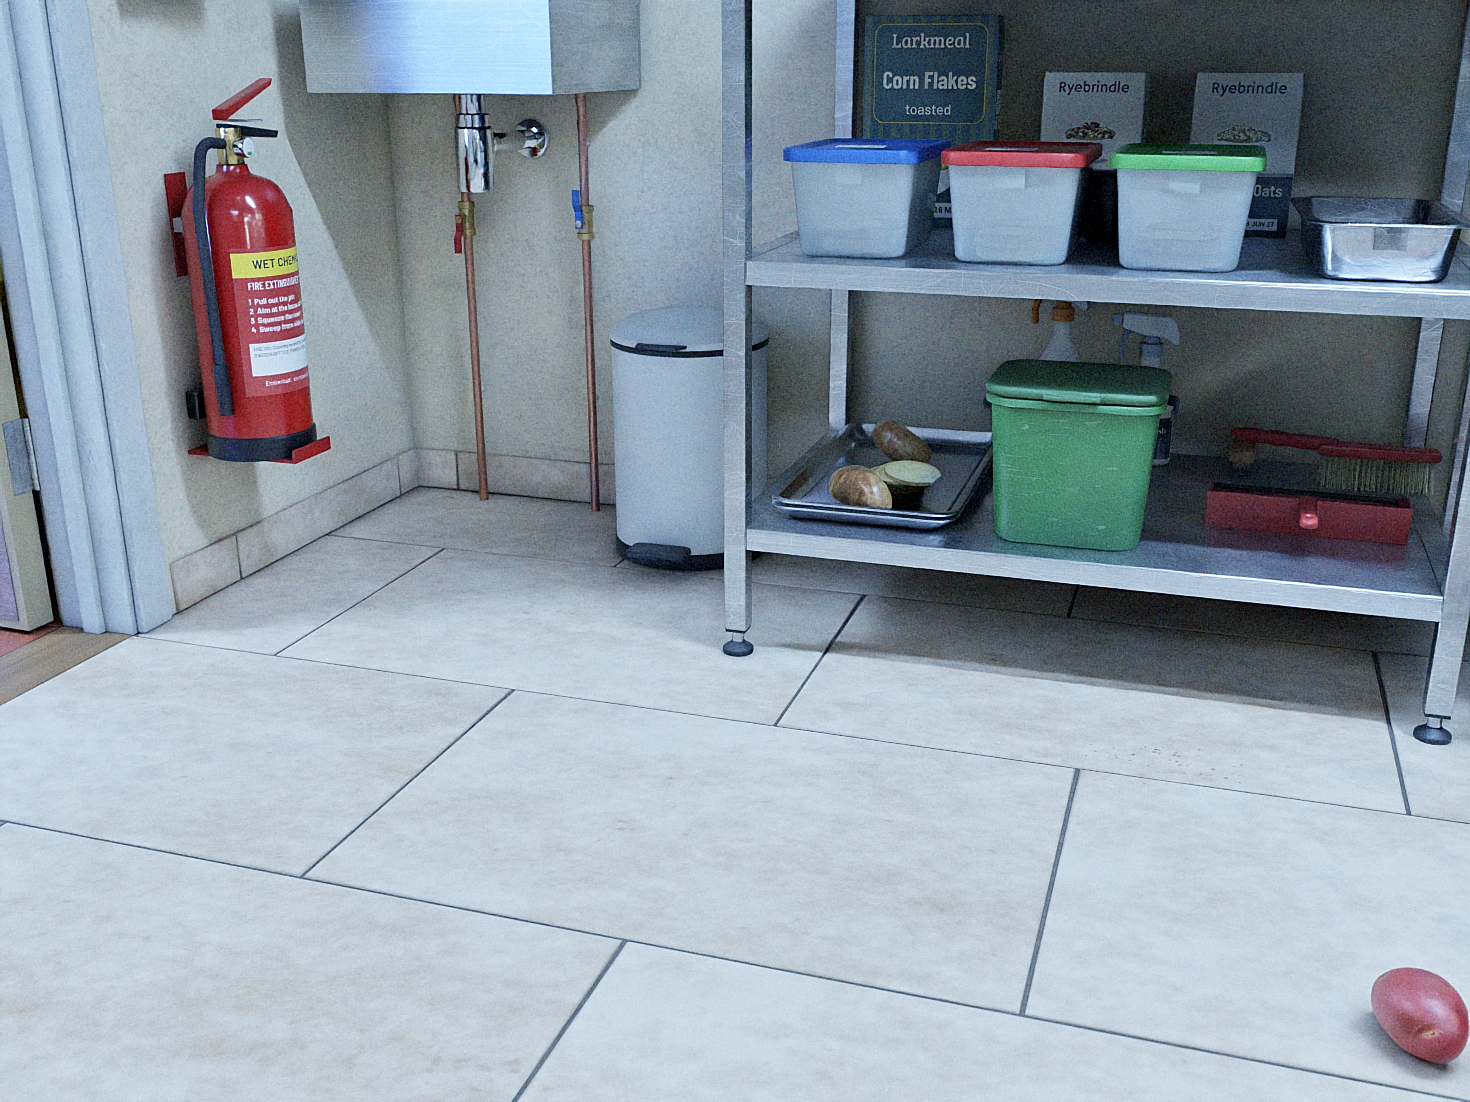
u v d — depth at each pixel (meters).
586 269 2.430
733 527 1.898
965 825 1.525
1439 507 2.174
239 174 1.959
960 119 2.058
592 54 2.160
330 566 2.295
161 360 2.024
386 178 2.518
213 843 1.492
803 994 1.251
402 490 2.659
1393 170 2.053
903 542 1.839
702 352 2.158
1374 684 1.864
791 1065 1.163
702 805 1.565
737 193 1.757
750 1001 1.242
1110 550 1.803
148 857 1.465
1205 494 2.036
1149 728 1.743
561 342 2.538
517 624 2.062
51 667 1.920
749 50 1.716
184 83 2.012
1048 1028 1.207
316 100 2.304
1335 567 1.747
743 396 1.837
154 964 1.293
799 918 1.361
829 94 2.263
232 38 2.098
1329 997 1.246
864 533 1.873
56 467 1.973
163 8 1.958
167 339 2.031
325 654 1.961
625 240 2.442
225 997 1.248
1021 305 2.272
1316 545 1.825
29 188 1.830
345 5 2.102
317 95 2.306
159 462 2.041
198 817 1.542
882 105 2.082
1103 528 1.793
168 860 1.460
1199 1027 1.208
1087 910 1.373
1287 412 2.199
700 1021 1.216
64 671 1.910
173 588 2.094
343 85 2.142
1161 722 1.759
